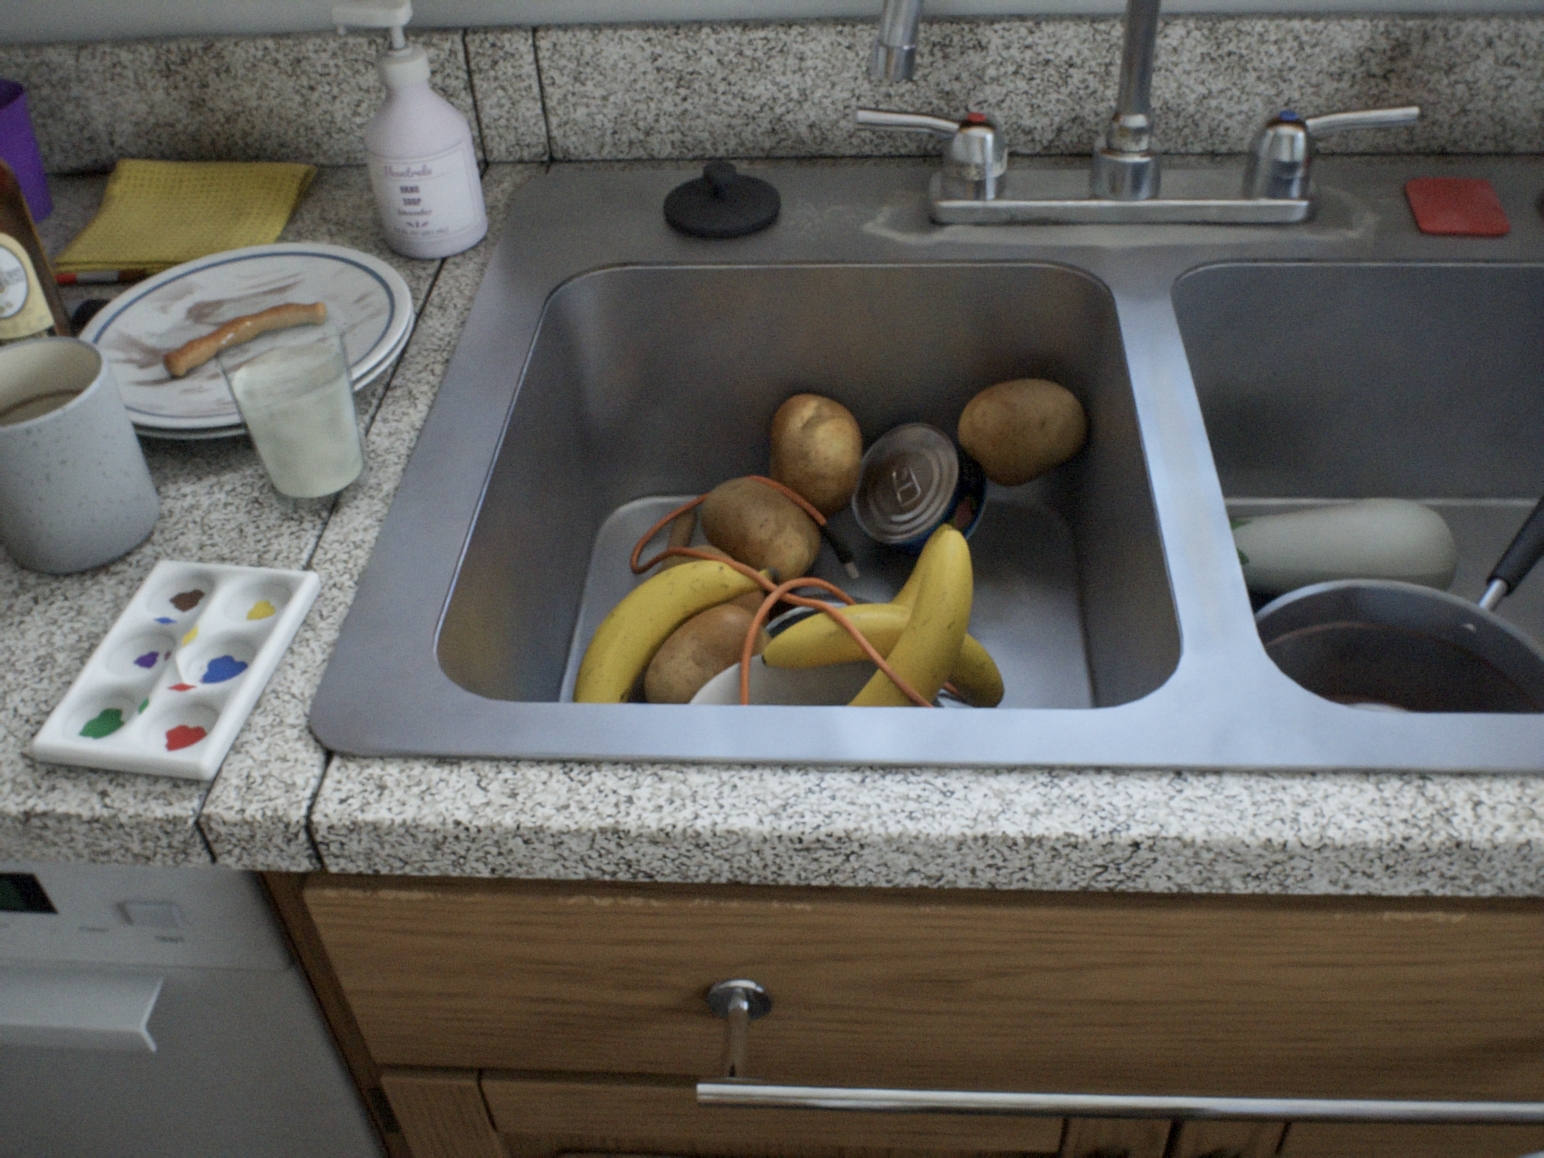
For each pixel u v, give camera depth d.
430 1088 0.805
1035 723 0.659
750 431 1.056
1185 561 0.735
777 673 0.879
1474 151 1.046
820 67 1.038
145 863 0.668
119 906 0.754
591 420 1.033
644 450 1.071
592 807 0.640
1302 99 1.030
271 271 0.961
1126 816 0.623
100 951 0.783
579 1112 0.813
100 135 1.104
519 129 1.083
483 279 0.971
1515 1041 0.714
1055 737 0.653
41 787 0.662
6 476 0.723
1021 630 0.977
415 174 0.956
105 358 0.748
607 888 0.686
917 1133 0.805
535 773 0.656
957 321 0.990
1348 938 0.666
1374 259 0.943
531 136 1.086
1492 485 1.044
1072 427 0.969
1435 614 0.854
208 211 1.059
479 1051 0.776
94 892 0.747
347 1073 0.867
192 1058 0.860
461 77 1.059
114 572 0.772
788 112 1.062
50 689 0.709
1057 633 0.974
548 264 0.981
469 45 1.042
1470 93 1.019
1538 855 0.605
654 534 1.067
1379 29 0.994
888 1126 0.802
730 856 0.636
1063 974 0.697
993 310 0.984
